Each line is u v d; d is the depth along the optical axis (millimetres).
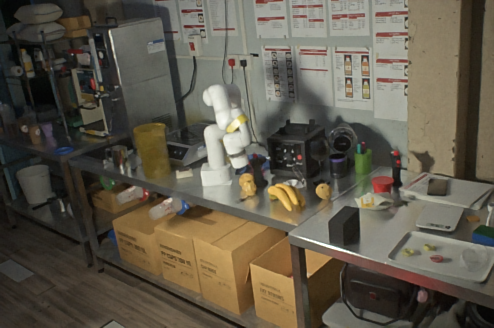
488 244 1783
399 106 2488
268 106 3035
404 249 1780
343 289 2106
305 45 2719
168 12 3310
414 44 2216
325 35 2618
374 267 1781
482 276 1612
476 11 2122
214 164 2498
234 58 3045
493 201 2065
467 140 2335
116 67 2930
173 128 3303
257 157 2409
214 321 2826
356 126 2687
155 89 3145
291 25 2731
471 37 2170
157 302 3045
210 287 2665
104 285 3274
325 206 2188
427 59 2202
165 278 2948
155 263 2968
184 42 3309
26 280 3430
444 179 2223
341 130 2531
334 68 2651
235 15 2957
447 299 2029
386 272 1754
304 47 2727
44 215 3826
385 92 2510
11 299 3238
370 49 2483
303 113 2884
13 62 5326
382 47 2440
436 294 2306
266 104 3040
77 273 3443
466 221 1943
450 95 2191
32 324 2976
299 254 2013
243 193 2393
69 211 3650
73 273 3449
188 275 2787
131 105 3034
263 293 2460
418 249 1793
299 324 2151
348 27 2519
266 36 2864
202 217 2884
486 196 2069
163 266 2915
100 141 3400
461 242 1790
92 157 3029
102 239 3854
